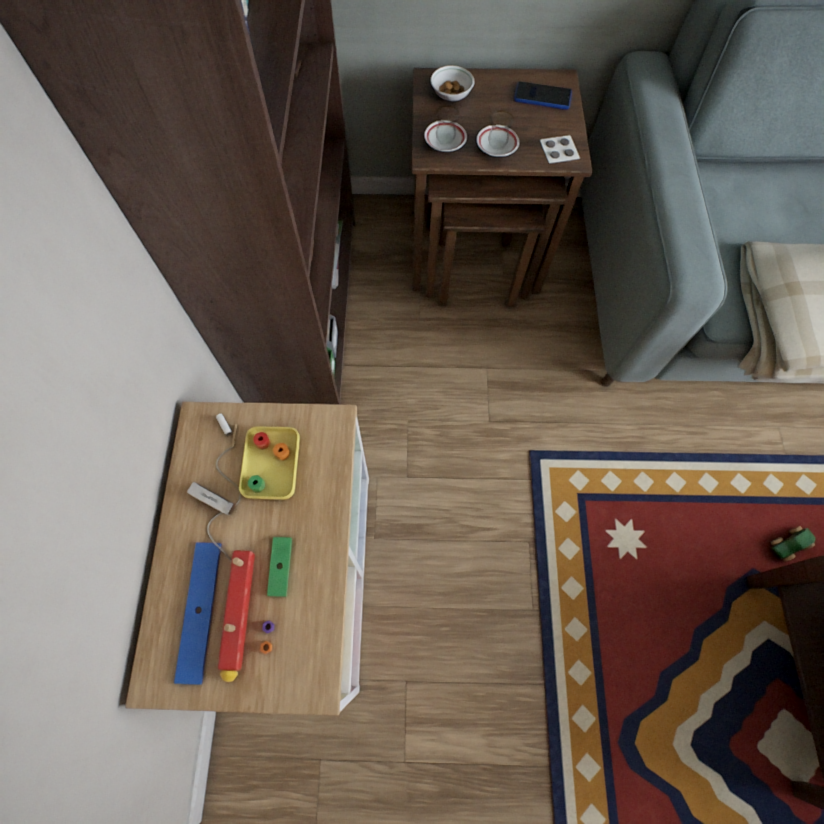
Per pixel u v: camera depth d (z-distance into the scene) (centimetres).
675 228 132.3
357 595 152.3
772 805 136.6
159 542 108.6
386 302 196.1
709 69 141.7
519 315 193.5
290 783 140.1
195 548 107.2
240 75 72.6
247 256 106.7
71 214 82.1
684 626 152.9
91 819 90.4
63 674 82.1
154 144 83.1
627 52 163.0
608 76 169.9
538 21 155.7
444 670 150.0
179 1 64.5
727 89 142.7
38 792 77.0
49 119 76.8
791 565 138.7
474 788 139.3
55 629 80.1
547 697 146.5
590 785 138.6
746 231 153.4
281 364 147.3
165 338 115.2
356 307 195.4
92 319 88.2
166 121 79.3
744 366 146.5
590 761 140.7
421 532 164.7
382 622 155.0
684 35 149.8
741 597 155.7
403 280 199.6
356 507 136.4
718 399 180.3
